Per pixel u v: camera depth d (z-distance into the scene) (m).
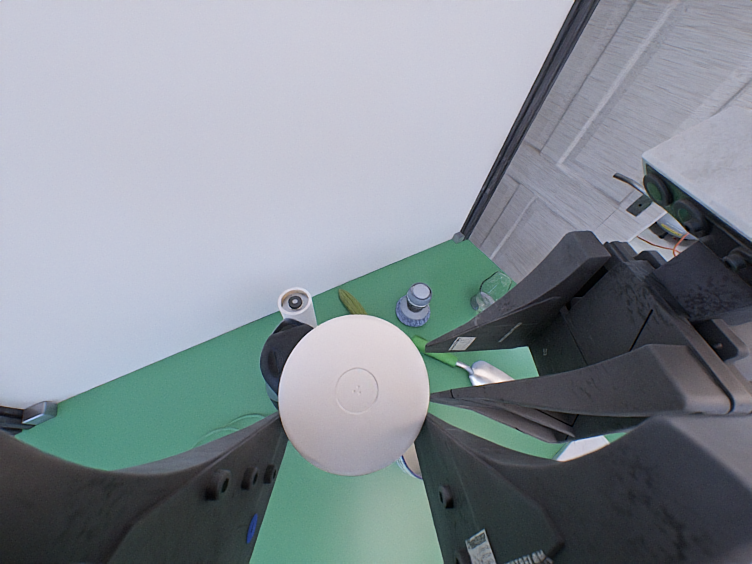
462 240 0.869
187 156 0.306
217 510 0.062
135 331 0.457
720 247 0.080
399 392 0.105
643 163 0.098
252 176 0.365
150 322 0.460
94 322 0.402
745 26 0.591
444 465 0.085
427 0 0.319
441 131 0.491
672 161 0.087
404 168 0.512
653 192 0.098
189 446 0.464
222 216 0.385
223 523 0.065
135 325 0.448
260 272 0.514
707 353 0.080
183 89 0.262
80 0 0.197
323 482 0.452
